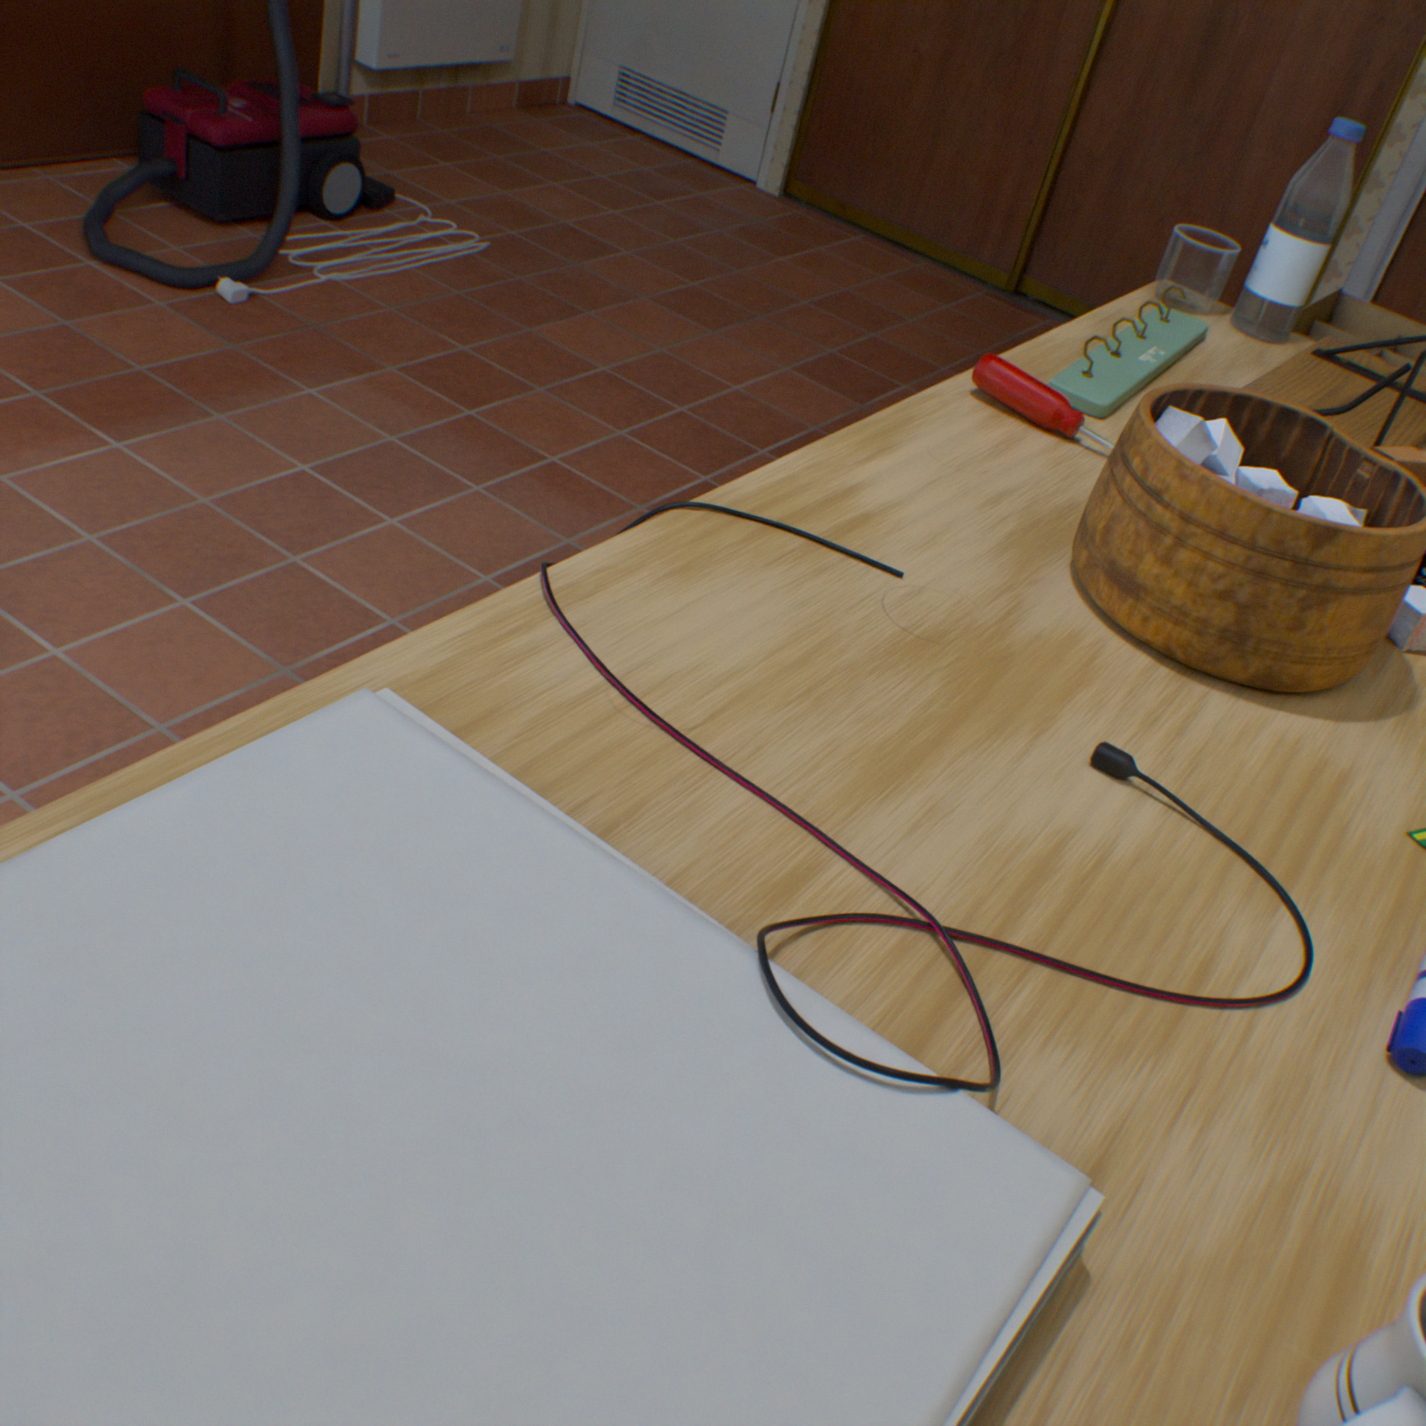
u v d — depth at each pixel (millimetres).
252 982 528
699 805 716
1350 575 887
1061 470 1152
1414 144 3361
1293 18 3463
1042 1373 511
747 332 3383
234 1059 500
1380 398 1432
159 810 585
